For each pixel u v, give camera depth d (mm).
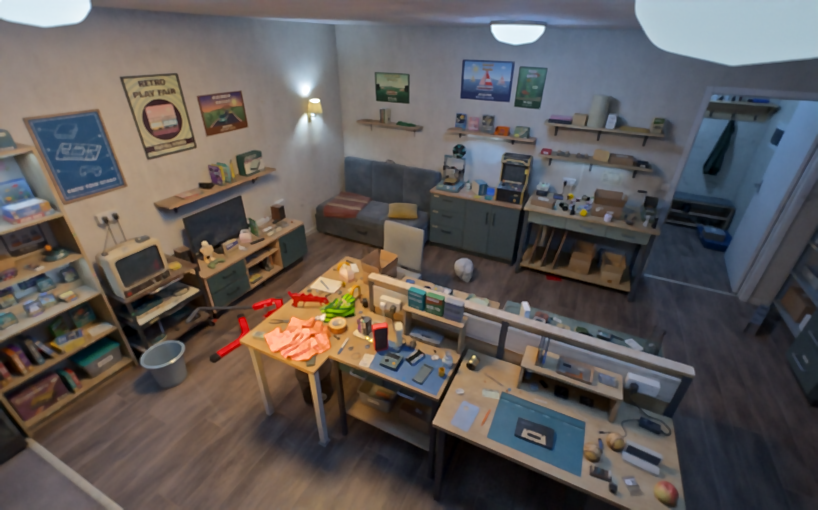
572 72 3834
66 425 2583
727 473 2419
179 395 2821
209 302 3433
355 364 2125
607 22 2508
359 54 4726
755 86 3295
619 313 3830
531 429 1813
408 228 3435
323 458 2431
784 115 4657
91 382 2795
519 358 2183
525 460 1695
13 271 2268
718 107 5163
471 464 2424
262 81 3907
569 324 2509
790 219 3586
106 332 2785
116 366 2934
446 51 4267
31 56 2317
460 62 4254
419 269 3537
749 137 5175
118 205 2945
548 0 1316
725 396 2954
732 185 5493
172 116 3161
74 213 2698
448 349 2248
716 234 5281
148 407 2724
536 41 3850
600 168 4114
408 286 2328
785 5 561
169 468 2349
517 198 4188
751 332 3590
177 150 3259
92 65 2599
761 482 2375
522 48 3931
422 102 4648
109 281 2683
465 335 2269
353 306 2622
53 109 2466
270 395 2844
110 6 2482
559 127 4110
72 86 2527
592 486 1604
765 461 2496
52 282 2579
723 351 3392
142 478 2292
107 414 2666
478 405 1944
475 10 1856
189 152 3369
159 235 3293
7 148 2110
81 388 2746
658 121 3587
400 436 2348
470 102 4400
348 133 5308
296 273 4308
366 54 4687
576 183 4289
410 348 2221
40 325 2640
